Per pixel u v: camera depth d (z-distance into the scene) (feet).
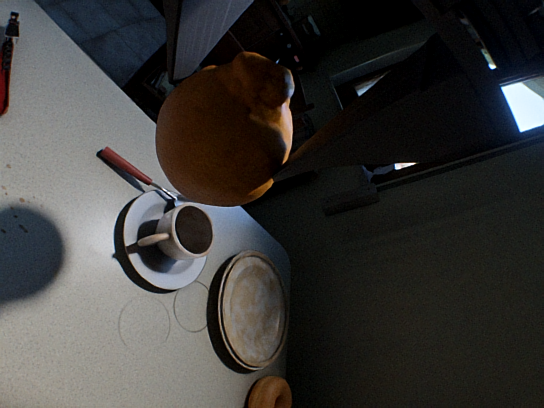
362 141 0.187
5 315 0.307
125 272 0.647
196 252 0.785
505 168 1.585
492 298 1.198
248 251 1.197
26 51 0.411
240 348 0.929
